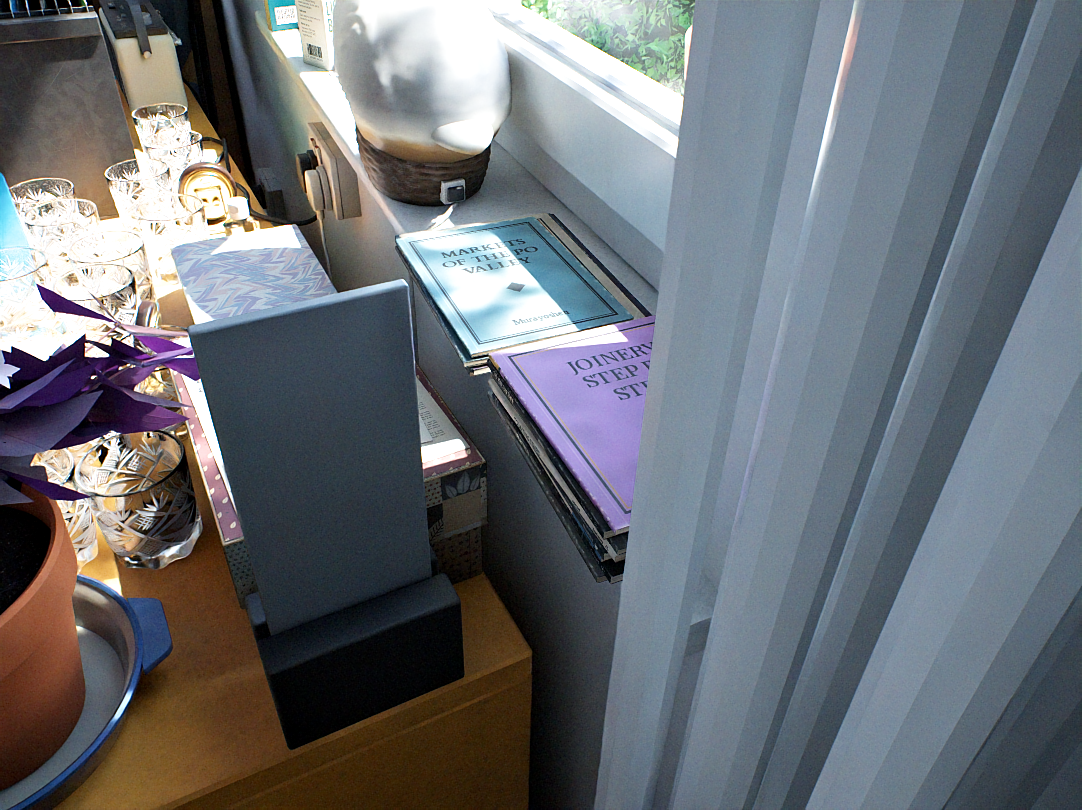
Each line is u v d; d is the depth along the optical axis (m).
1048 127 0.149
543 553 0.724
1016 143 0.156
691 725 0.251
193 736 0.575
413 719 0.611
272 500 0.480
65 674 0.537
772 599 0.197
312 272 0.950
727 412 0.220
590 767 0.740
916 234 0.139
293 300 0.900
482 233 0.736
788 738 0.279
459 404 0.877
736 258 0.189
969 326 0.175
